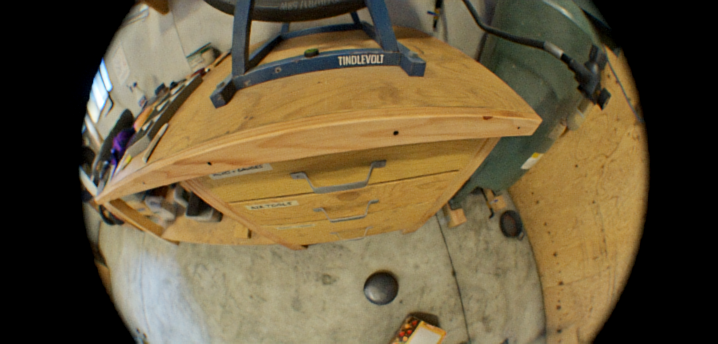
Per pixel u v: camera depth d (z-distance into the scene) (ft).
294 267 2.669
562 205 1.846
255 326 1.867
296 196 1.047
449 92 0.657
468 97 0.649
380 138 0.601
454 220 2.926
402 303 2.345
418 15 1.689
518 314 1.774
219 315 1.788
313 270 2.666
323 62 0.714
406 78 0.707
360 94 0.608
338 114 0.534
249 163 0.568
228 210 1.178
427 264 2.737
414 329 1.799
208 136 0.497
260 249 2.797
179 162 0.444
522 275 2.305
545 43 0.482
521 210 3.078
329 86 0.648
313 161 0.793
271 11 0.667
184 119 0.606
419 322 1.861
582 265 0.974
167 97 0.808
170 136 0.529
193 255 2.419
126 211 0.912
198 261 2.372
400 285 2.538
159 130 0.542
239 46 0.516
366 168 0.921
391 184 1.127
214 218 2.185
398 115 0.536
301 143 0.549
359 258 2.828
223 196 0.887
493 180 2.198
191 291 1.883
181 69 1.314
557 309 1.145
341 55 0.702
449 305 2.243
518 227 2.911
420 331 1.729
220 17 1.062
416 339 1.645
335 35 1.308
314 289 2.466
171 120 0.633
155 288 1.375
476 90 0.707
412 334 1.742
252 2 0.383
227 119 0.550
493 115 0.586
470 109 0.589
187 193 2.253
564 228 1.720
